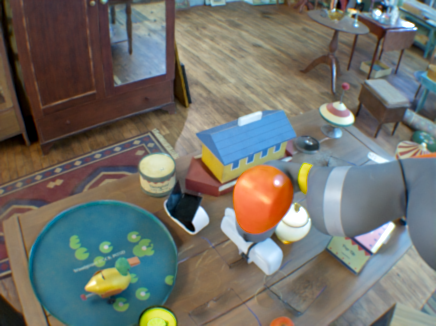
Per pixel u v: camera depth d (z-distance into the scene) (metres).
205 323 0.767
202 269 0.889
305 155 1.278
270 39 4.194
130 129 2.583
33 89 1.944
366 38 4.755
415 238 0.420
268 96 3.063
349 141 1.364
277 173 0.696
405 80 3.696
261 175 0.672
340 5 5.819
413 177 0.493
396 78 3.700
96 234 0.947
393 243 0.956
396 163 0.534
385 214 0.525
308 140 1.298
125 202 1.030
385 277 1.645
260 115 1.092
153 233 0.968
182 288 0.839
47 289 0.783
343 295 0.822
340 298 0.815
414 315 0.803
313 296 0.825
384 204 0.518
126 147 2.412
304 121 1.455
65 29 1.840
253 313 0.764
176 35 4.111
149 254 0.910
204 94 3.023
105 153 2.350
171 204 0.930
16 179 2.086
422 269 1.662
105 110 2.391
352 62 3.891
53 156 2.299
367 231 0.537
